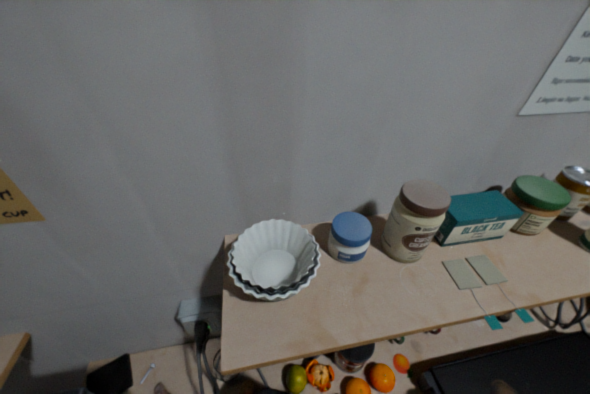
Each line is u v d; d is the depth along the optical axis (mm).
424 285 423
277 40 293
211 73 303
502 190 576
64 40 257
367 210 531
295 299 401
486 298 407
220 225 477
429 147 447
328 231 509
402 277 433
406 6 295
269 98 336
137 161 359
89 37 259
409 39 320
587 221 541
